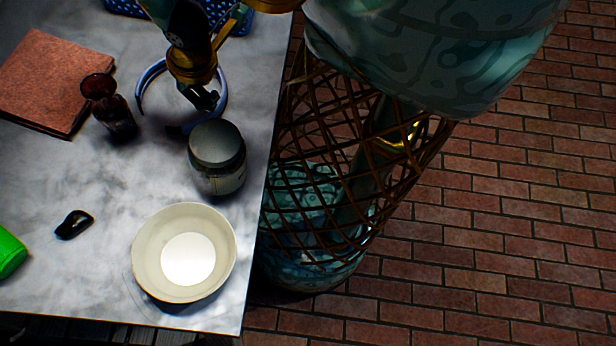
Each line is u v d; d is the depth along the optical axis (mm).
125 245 739
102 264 725
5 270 679
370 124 891
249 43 912
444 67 556
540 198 1810
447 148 1860
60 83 805
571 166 1878
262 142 831
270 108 859
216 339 965
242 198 786
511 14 488
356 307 1584
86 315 695
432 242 1702
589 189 1846
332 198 1534
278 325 1541
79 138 802
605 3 2237
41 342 1443
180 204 721
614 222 1799
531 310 1638
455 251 1695
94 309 699
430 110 635
